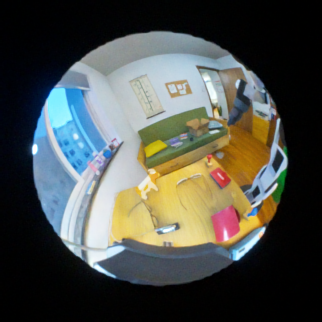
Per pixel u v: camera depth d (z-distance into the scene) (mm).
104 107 675
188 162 1337
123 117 1271
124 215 301
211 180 283
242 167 757
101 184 399
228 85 837
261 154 546
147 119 1560
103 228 221
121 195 426
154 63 746
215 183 262
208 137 1105
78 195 251
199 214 203
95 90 463
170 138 1636
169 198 309
